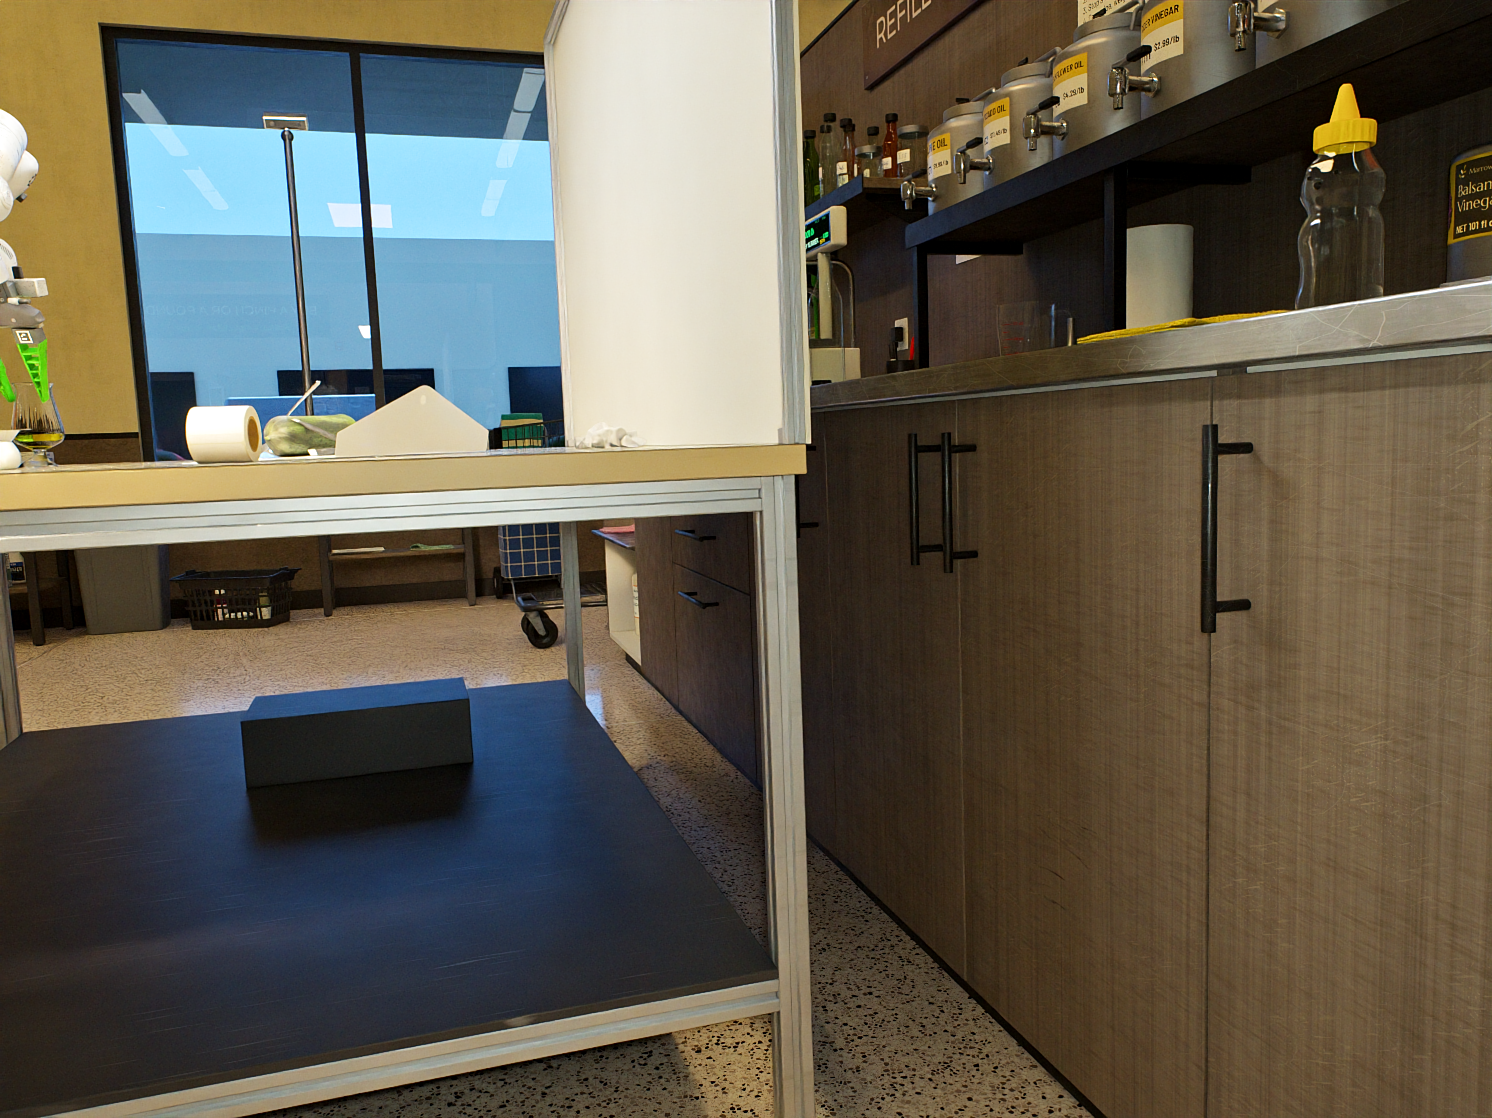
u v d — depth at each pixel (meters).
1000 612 1.328
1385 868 0.815
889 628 1.646
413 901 1.491
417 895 1.511
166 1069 1.106
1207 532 0.909
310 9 5.717
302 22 5.712
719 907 1.437
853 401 1.654
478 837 1.725
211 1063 1.113
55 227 5.482
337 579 6.011
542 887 1.522
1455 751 0.753
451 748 2.121
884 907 1.950
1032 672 1.268
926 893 1.583
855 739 1.806
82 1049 1.149
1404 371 0.772
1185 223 1.926
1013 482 1.280
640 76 1.838
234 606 5.359
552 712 2.510
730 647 2.501
